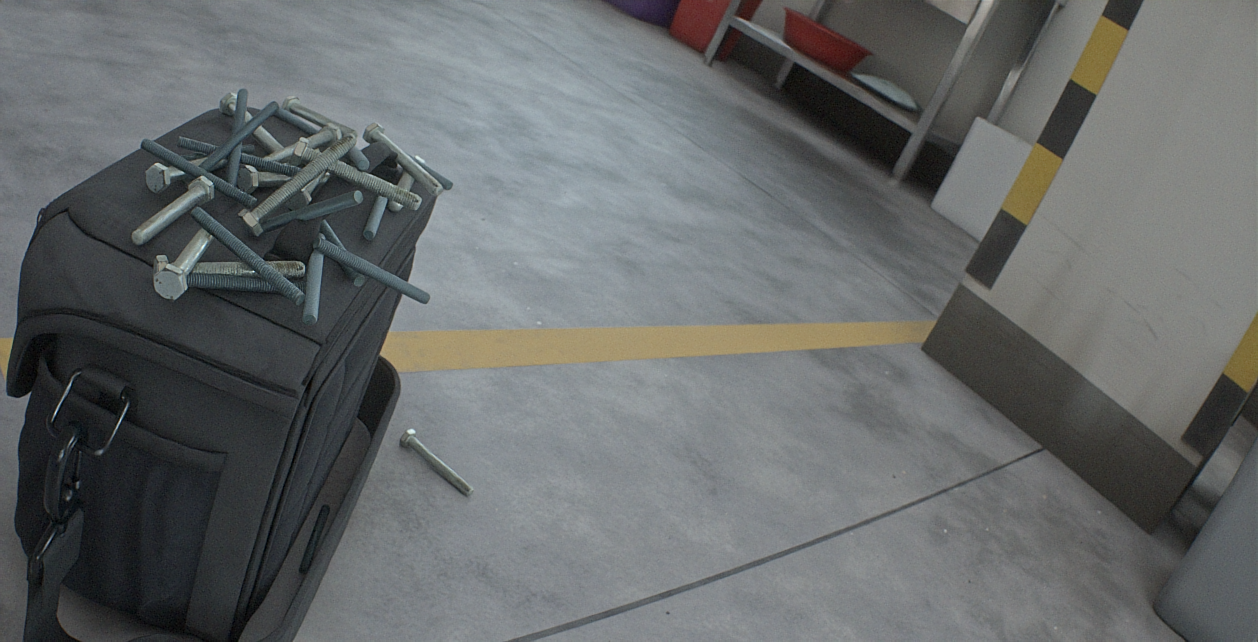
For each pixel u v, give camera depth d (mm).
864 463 1142
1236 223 1283
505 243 1244
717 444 1025
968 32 2884
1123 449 1408
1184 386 1344
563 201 1483
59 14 1272
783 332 1406
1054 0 3128
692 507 897
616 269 1334
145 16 1422
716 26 3717
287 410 425
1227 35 1270
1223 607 1054
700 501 912
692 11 3779
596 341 1112
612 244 1412
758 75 3984
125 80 1167
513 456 844
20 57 1083
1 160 856
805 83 3866
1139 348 1394
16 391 482
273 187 539
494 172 1463
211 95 1249
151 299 421
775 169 2403
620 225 1501
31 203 821
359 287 493
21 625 456
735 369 1217
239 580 484
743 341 1308
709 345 1245
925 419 1361
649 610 739
